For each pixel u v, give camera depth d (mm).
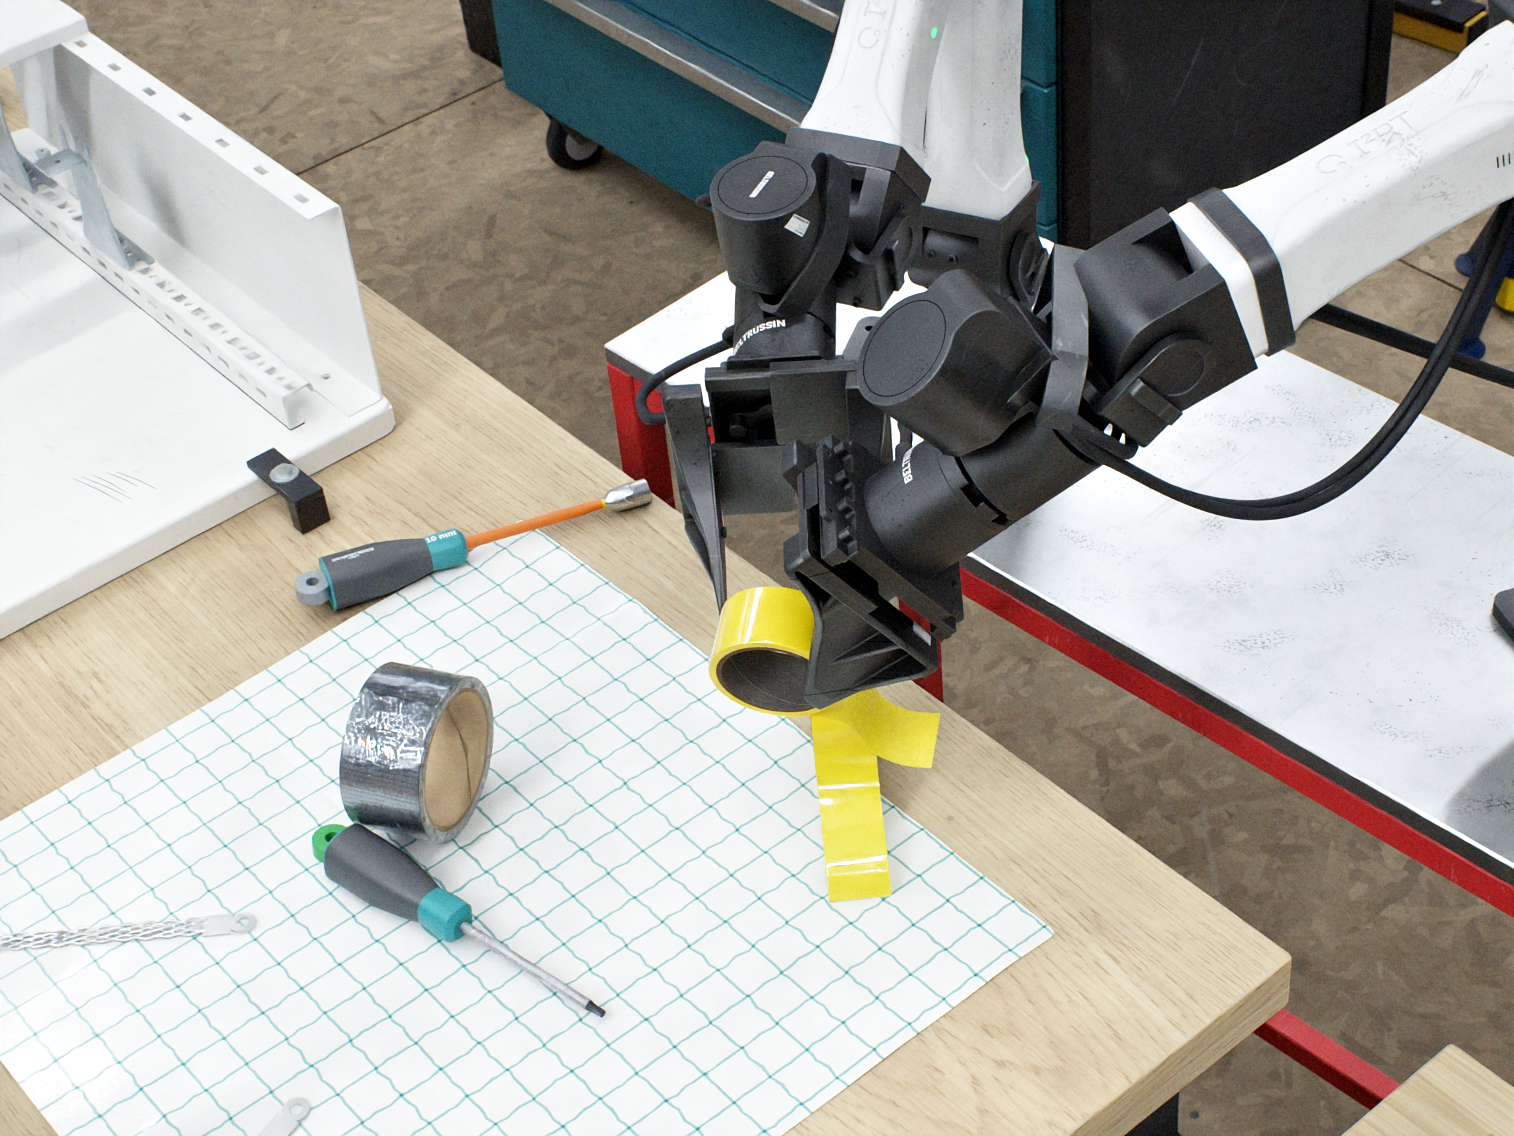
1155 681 1527
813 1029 1320
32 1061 1344
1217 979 1326
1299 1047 2110
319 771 1494
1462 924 2455
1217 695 1488
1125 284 1150
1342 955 2437
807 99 2984
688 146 3242
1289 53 2875
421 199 3603
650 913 1390
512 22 3450
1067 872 1390
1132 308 1139
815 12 2822
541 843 1436
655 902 1396
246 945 1394
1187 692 1506
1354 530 1590
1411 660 1497
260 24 4038
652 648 1554
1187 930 1353
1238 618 1536
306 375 1762
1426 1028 2364
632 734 1497
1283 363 1726
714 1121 1280
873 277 1416
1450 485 1615
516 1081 1309
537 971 1347
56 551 1637
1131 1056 1293
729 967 1356
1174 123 2795
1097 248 1173
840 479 1212
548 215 3546
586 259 3454
